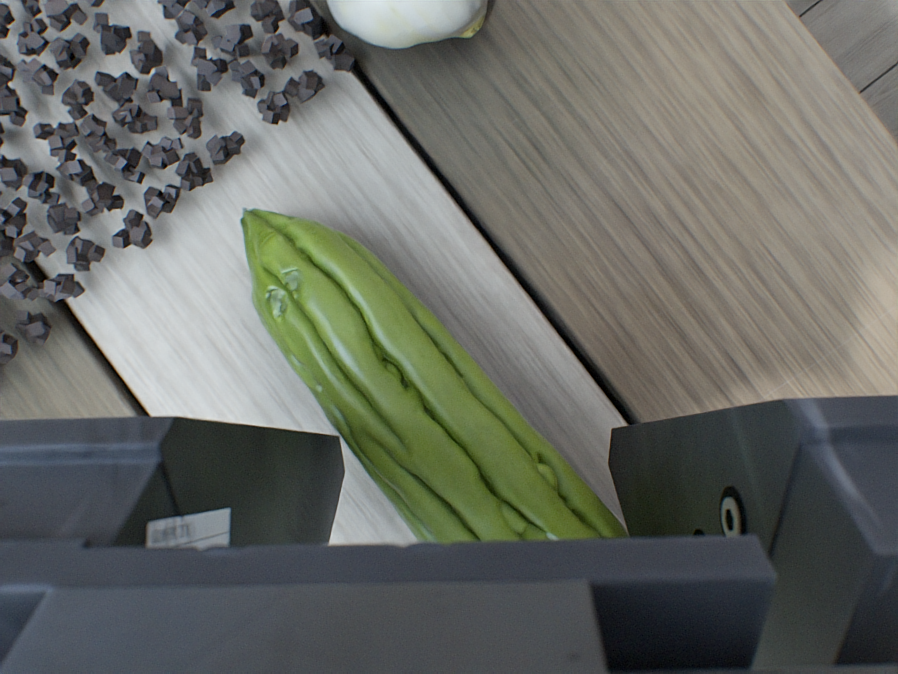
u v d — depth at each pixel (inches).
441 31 5.85
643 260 6.79
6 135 6.99
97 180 6.79
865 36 39.36
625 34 6.82
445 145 6.86
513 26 6.85
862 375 6.72
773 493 2.83
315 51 6.91
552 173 6.83
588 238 6.81
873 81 40.34
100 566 2.05
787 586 2.76
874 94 39.32
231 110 6.93
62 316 6.99
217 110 6.93
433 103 6.87
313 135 6.90
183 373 6.92
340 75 6.90
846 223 6.74
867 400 2.69
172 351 6.92
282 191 6.90
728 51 6.79
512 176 6.84
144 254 6.94
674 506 4.27
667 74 6.80
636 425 5.21
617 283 6.80
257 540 3.83
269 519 4.06
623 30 6.82
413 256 6.86
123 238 6.51
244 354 6.90
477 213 6.88
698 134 6.79
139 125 6.57
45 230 6.97
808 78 6.76
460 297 6.84
